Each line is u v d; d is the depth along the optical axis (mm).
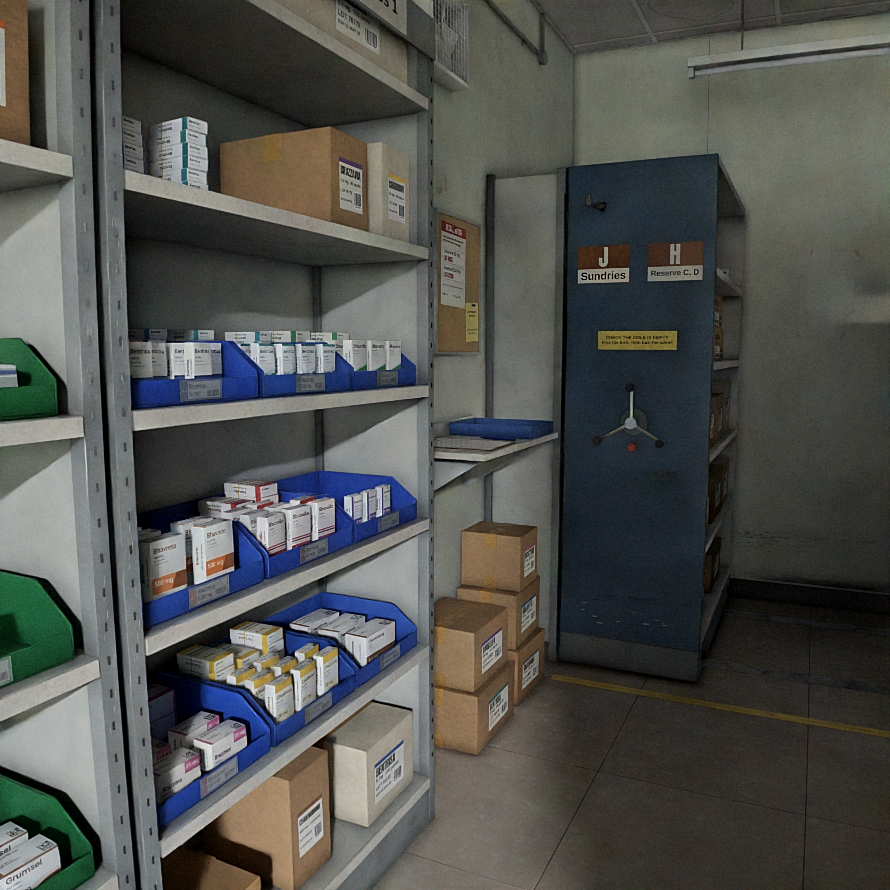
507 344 3135
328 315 2047
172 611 1210
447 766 2371
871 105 3507
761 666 3120
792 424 3820
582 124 4102
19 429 926
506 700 2644
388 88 1689
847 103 3550
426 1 2426
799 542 3864
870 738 2506
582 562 3087
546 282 3036
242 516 1483
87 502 1028
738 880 1825
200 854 1517
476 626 2471
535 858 1924
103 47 1001
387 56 1709
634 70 3954
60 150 980
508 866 1893
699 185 2739
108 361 1054
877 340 3612
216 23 1333
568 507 3087
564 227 2976
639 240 2852
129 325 1500
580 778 2299
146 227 1380
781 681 2971
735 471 3963
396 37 1738
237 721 1482
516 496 3191
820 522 3811
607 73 4014
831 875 1831
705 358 2798
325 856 1692
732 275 3813
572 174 2932
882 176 3523
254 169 1623
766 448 3885
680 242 2789
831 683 2935
